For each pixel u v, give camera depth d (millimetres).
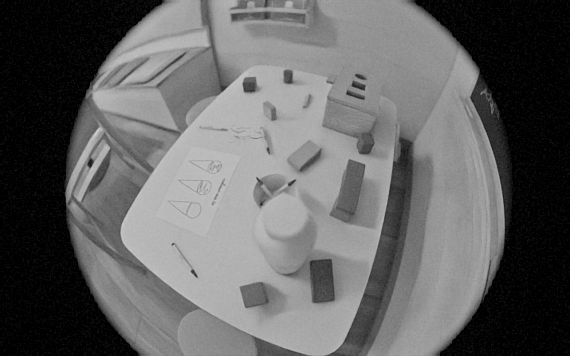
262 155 486
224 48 1033
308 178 456
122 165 1085
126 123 1314
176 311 693
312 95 610
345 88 466
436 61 602
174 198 425
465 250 357
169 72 846
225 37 953
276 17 718
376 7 526
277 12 693
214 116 559
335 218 410
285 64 1024
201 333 442
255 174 459
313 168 469
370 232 395
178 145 504
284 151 493
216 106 583
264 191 383
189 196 428
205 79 1143
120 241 828
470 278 282
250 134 520
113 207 927
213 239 384
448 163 601
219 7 745
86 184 644
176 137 1190
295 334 298
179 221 398
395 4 454
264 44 942
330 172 465
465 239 376
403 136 1097
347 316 313
